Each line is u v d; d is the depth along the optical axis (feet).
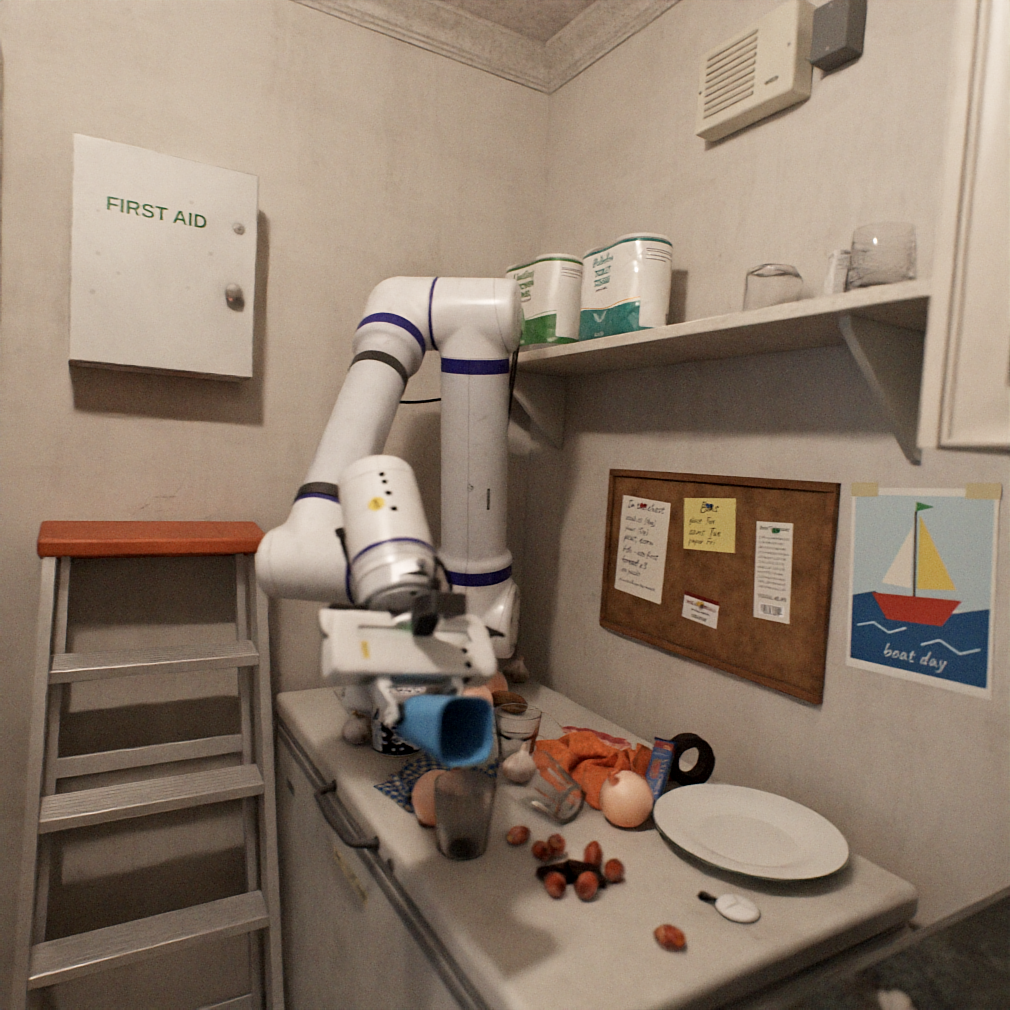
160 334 4.493
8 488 4.520
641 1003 2.399
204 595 5.152
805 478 3.982
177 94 4.815
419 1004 3.014
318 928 4.245
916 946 2.458
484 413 4.393
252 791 4.639
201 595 5.142
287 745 4.905
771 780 4.138
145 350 4.459
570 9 5.491
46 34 4.433
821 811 3.859
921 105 3.468
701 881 3.121
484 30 5.709
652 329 4.008
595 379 5.617
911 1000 2.201
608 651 5.419
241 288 4.629
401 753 4.152
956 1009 2.173
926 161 3.442
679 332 3.827
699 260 4.695
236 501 5.211
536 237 6.289
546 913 2.840
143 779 5.047
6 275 4.429
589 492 5.656
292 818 4.785
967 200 2.184
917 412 3.389
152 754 4.662
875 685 3.613
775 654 4.095
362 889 3.619
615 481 5.339
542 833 3.447
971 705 3.225
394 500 2.847
